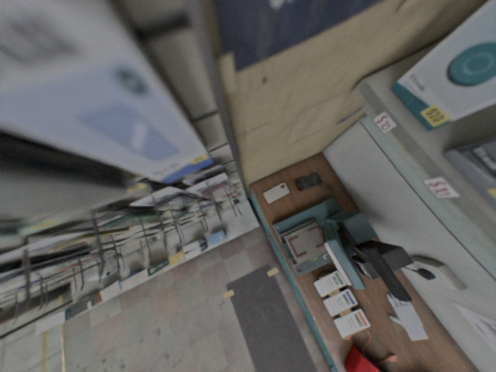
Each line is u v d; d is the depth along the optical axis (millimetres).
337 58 218
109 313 1385
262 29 137
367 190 641
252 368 1262
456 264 485
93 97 81
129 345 1330
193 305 1367
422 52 282
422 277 569
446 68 215
